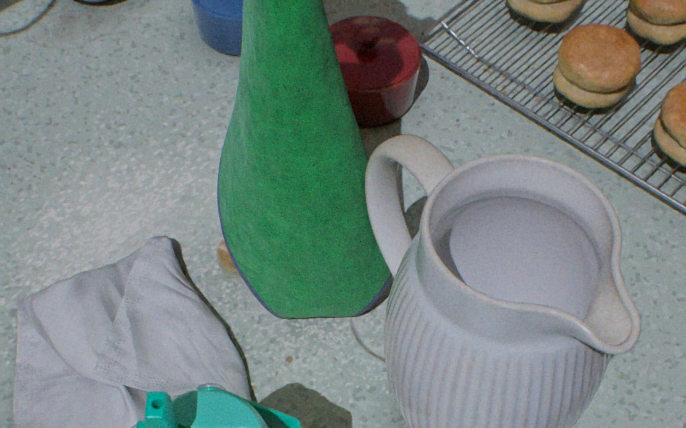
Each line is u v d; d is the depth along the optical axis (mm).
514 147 881
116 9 950
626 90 878
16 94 895
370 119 877
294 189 671
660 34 907
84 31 935
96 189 846
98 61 917
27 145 868
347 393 760
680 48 945
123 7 951
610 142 887
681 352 785
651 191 861
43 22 939
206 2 890
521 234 680
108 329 747
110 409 746
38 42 927
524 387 600
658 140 850
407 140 636
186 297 773
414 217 841
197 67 917
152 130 879
